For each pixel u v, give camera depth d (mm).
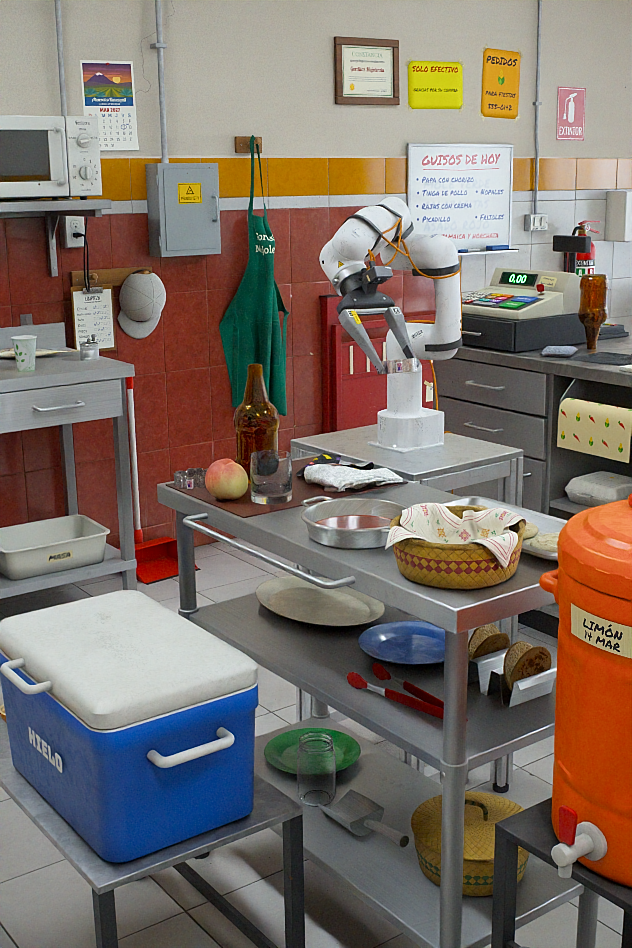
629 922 1894
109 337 4225
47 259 4079
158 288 4221
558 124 5456
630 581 1381
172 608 4020
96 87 4065
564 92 5438
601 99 5603
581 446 3281
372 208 2316
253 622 2326
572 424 3296
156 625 1919
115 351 4310
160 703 1677
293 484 2302
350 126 4750
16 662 1822
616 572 1394
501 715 1906
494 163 5244
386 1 4732
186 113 4295
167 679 1710
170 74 4225
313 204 4708
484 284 5370
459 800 1752
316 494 2227
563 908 2331
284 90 4528
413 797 2311
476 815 2048
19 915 2333
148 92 4188
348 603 2406
